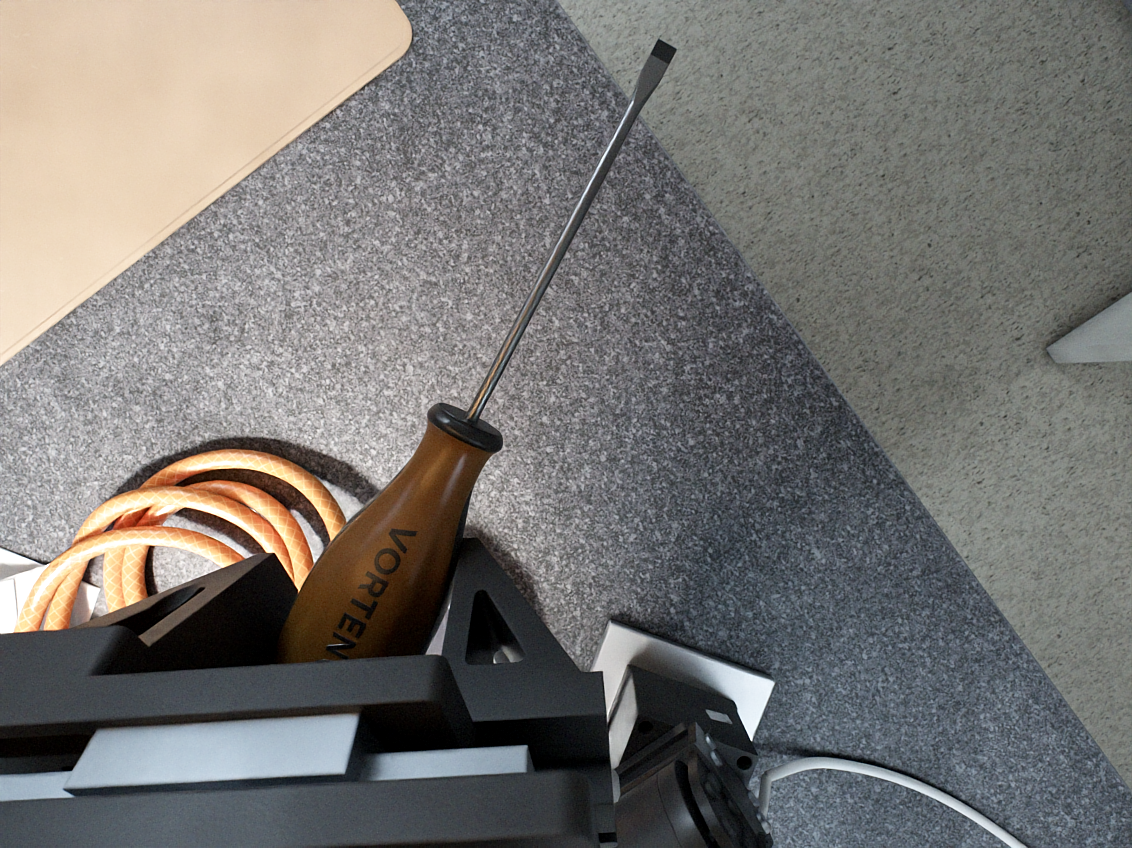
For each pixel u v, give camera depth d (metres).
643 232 0.428
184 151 0.432
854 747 0.454
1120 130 1.312
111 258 0.441
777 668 0.451
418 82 0.424
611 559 0.449
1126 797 0.450
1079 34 1.299
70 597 0.451
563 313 0.434
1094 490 1.380
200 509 0.430
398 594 0.125
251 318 0.443
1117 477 1.376
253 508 0.440
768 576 0.446
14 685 0.089
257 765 0.078
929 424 1.380
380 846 0.068
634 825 0.286
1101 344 1.200
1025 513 1.390
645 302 0.432
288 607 0.146
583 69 0.420
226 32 0.424
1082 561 1.395
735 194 1.352
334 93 0.425
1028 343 1.357
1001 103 1.316
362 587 0.123
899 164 1.334
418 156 0.429
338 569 0.126
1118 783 0.450
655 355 0.435
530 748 0.110
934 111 1.322
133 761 0.080
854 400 1.382
